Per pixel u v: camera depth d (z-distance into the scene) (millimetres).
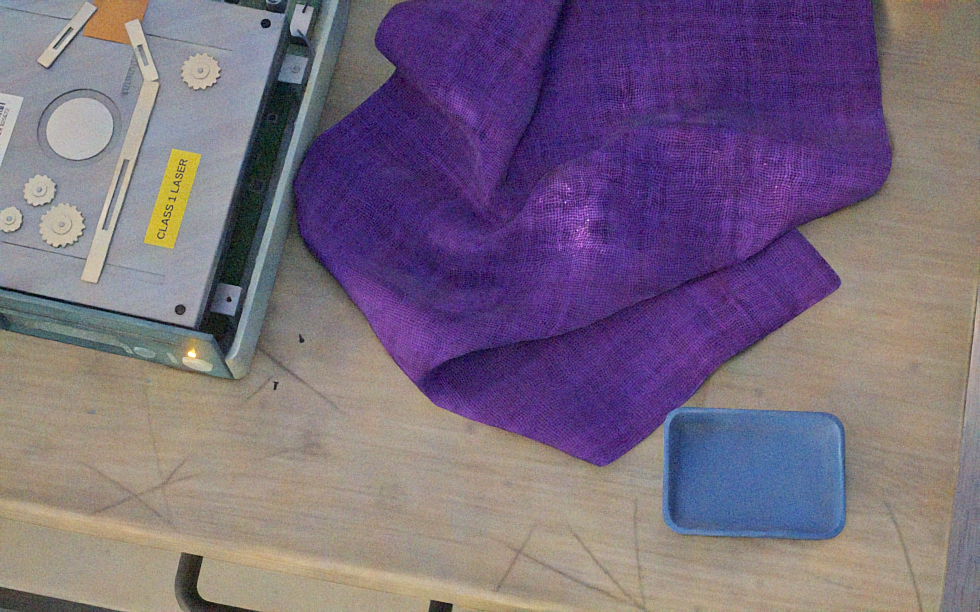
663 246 729
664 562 703
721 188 737
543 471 716
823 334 731
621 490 713
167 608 1218
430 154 759
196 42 724
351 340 737
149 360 728
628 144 732
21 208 703
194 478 720
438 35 748
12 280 693
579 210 724
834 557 702
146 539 722
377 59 777
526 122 747
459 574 704
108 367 736
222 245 702
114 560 1229
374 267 728
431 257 738
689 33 774
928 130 759
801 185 730
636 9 779
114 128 714
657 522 708
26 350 739
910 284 737
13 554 1233
